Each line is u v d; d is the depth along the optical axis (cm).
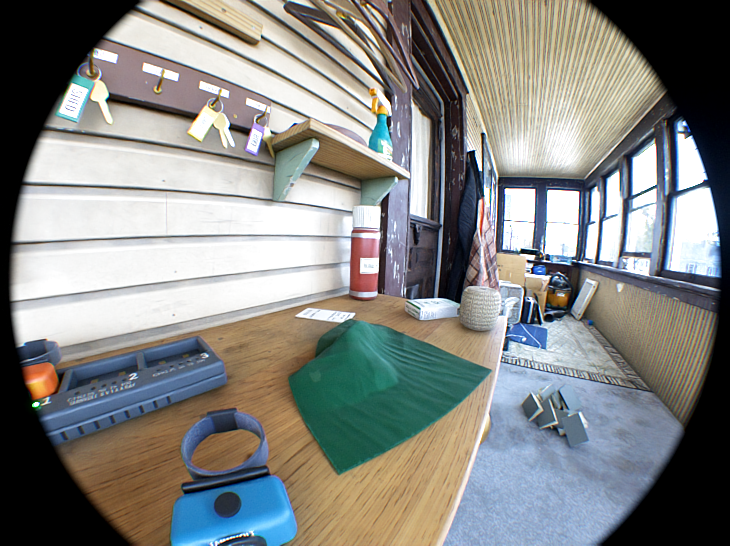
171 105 22.7
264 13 30.2
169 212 27.7
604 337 214.9
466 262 154.3
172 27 19.9
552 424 98.3
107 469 8.3
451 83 130.0
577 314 286.5
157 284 27.9
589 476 64.6
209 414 12.5
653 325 124.5
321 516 9.4
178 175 27.6
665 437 67.7
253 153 33.5
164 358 20.3
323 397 20.1
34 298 14.1
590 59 99.5
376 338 32.2
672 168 107.9
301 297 53.1
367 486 11.7
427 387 22.6
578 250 365.8
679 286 94.7
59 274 16.5
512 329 257.2
